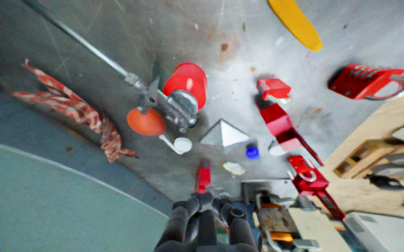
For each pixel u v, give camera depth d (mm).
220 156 397
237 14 167
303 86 232
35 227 289
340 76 217
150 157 405
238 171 437
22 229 278
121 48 195
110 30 183
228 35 180
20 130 260
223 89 236
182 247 100
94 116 249
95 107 271
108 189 409
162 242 112
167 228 128
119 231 437
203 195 213
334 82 225
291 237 409
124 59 205
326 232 2613
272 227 421
